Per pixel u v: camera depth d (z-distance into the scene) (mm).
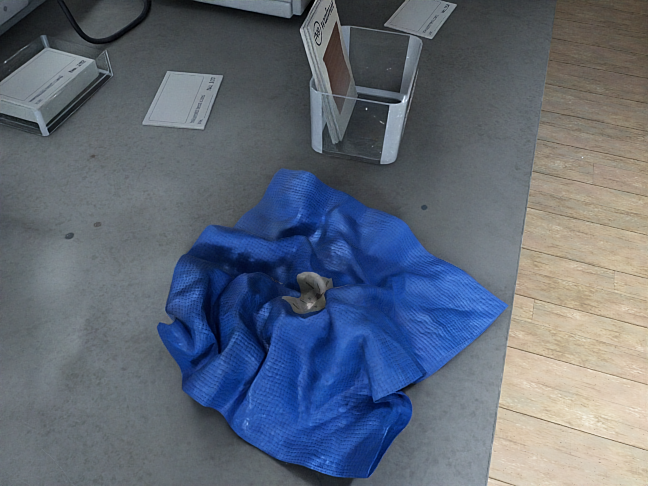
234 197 529
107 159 557
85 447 380
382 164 562
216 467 374
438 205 528
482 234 507
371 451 345
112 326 439
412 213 521
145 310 449
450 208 526
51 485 365
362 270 452
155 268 475
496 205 530
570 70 2304
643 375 1450
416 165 562
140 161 557
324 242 476
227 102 619
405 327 438
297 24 723
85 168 549
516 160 570
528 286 1618
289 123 598
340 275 447
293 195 501
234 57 673
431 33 713
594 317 1558
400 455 382
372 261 467
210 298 424
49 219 507
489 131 598
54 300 453
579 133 2053
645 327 1543
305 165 558
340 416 378
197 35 701
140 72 650
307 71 659
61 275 469
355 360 370
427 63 674
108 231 499
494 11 754
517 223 516
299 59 674
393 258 475
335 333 366
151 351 426
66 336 433
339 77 568
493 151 578
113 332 436
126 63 660
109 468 372
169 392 406
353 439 362
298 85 641
